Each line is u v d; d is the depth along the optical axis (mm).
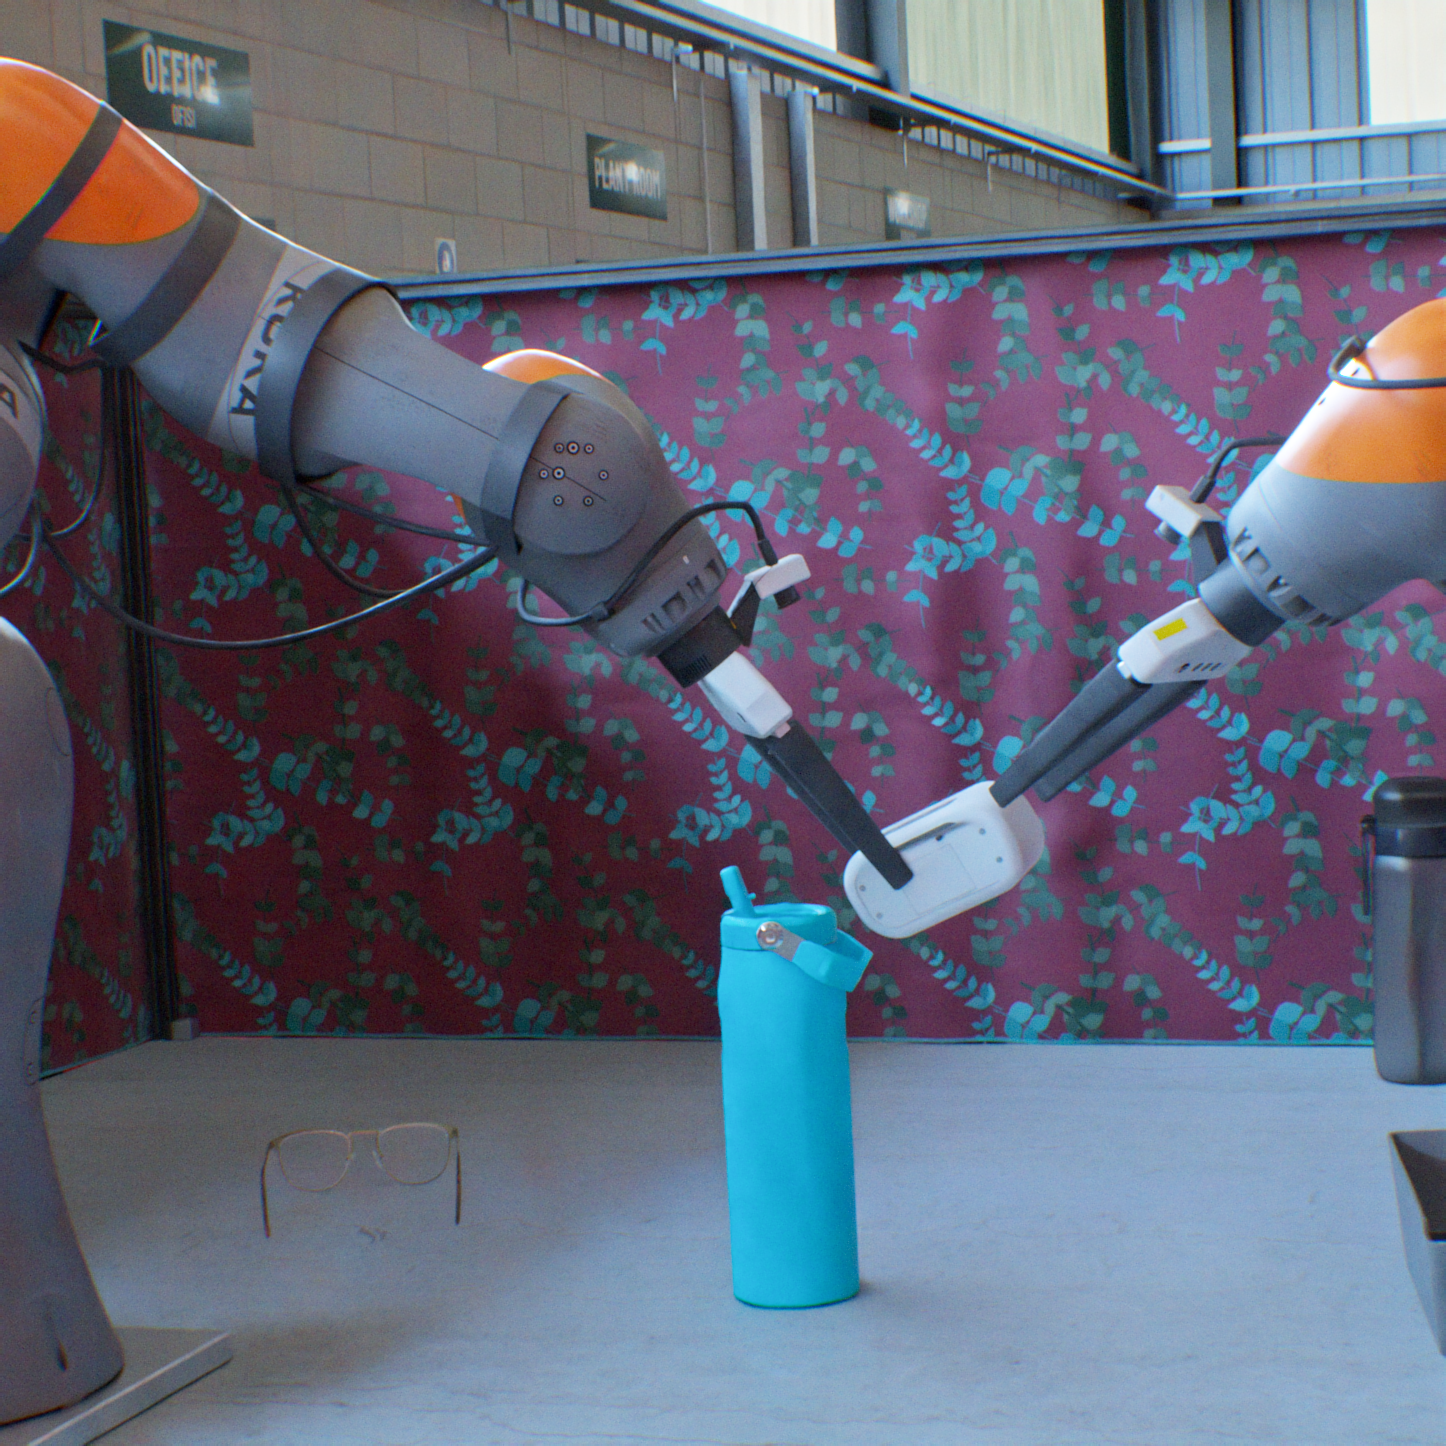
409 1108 2596
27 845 1703
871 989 2795
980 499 2728
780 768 2139
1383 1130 2326
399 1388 1778
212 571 2957
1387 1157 2236
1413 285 2597
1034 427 2704
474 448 1973
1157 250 2659
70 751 1748
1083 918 2725
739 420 2787
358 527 2909
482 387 1980
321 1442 1683
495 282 2823
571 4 10993
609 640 2064
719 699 2080
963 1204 2157
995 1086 2566
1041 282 2690
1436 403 1844
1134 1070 2604
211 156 8719
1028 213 17554
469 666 2884
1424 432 1847
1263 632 1961
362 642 2917
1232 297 2641
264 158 9013
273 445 2005
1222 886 2686
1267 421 2642
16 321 1995
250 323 1977
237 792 2971
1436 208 2559
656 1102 2569
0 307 1986
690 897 2840
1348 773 2652
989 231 16732
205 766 2978
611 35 11937
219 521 2950
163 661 2984
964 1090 2555
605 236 11514
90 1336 1744
